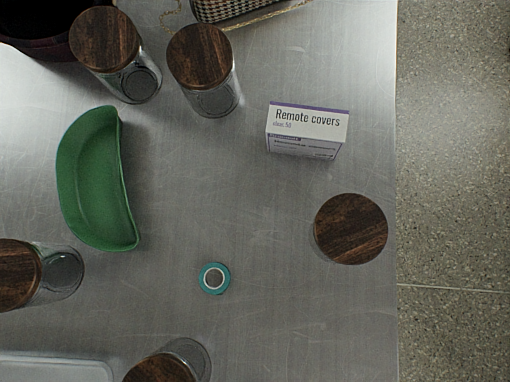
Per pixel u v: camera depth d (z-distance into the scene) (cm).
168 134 83.2
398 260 162.7
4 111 85.6
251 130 82.5
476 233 162.9
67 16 87.4
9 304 62.0
